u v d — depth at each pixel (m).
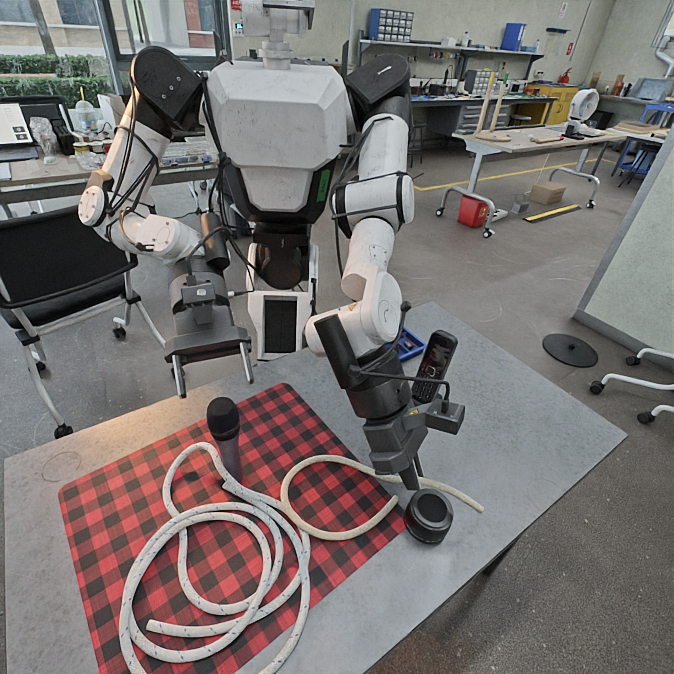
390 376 0.480
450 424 0.490
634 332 2.115
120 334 2.002
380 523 0.589
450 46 4.813
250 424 0.722
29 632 0.457
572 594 1.162
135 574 0.499
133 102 0.696
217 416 0.509
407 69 0.712
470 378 0.859
